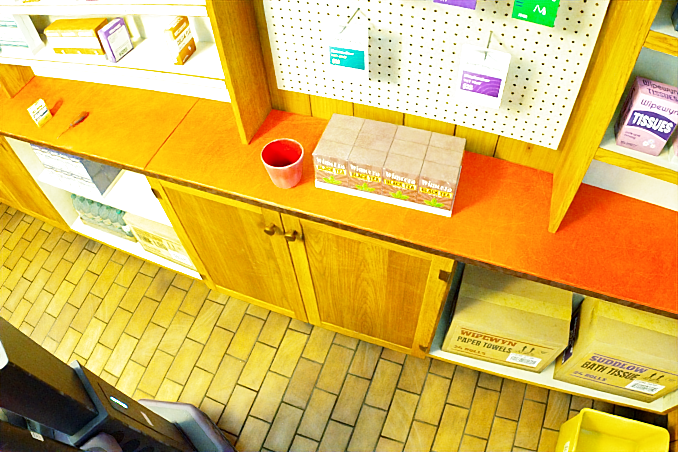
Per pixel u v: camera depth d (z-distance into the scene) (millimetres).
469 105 1120
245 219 1357
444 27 971
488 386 1752
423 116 1204
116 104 1488
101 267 2165
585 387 1590
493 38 946
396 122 1282
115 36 1191
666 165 817
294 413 1733
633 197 1143
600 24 814
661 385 1375
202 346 1911
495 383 1757
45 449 628
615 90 731
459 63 1033
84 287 2100
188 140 1346
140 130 1392
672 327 1296
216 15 974
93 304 2043
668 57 807
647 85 753
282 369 1843
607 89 774
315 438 1672
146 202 1739
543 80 980
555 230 1081
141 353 1895
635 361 1313
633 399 1537
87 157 1368
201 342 1922
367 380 1801
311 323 1833
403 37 1031
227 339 1928
